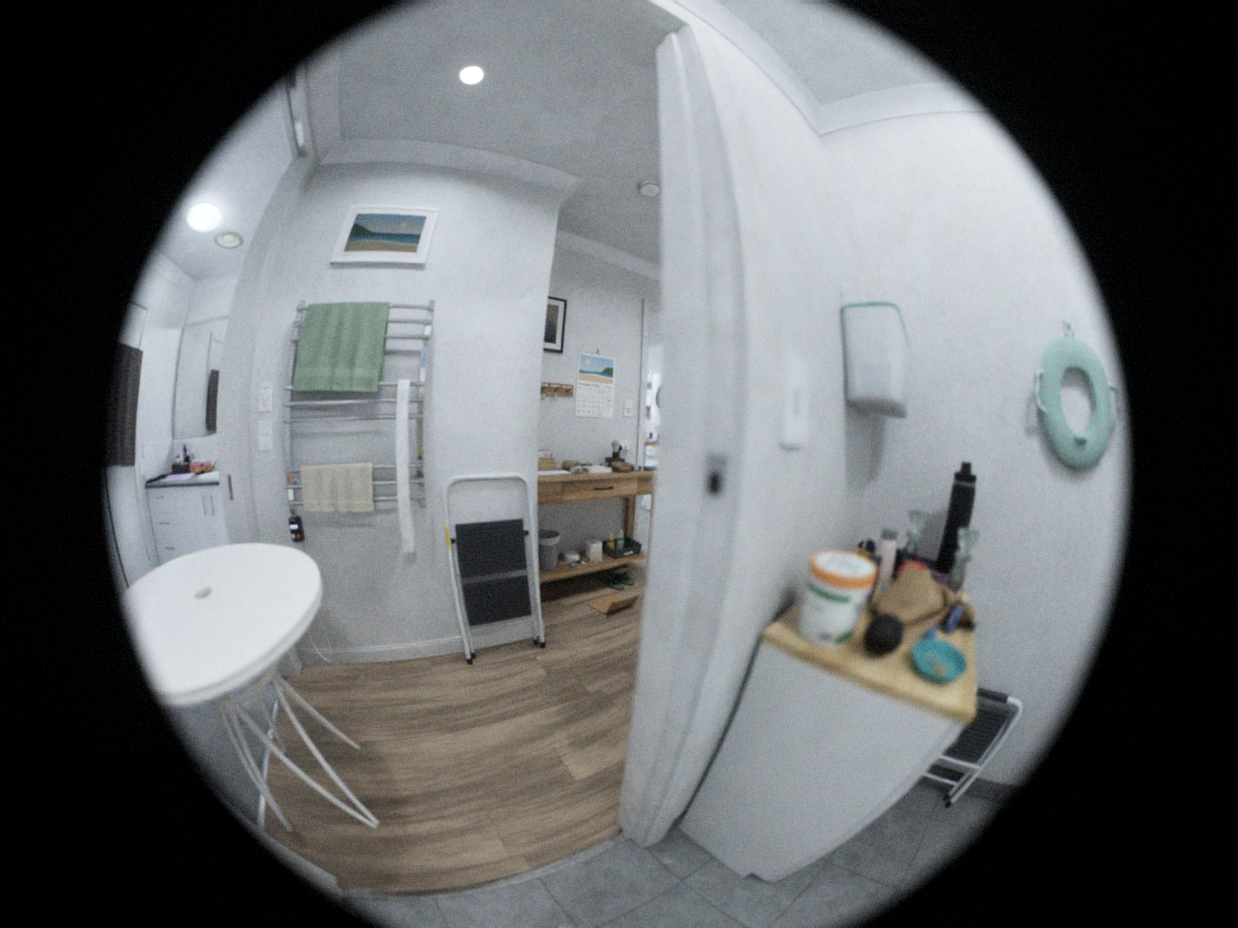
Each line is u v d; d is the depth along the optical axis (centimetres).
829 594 32.2
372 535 100.6
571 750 79.9
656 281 232.1
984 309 34.6
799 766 28.8
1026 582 26.6
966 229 29.7
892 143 34.7
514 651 133.5
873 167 46.2
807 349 38.0
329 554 89.0
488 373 121.7
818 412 41.9
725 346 28.8
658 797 37.5
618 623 167.1
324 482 79.6
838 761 23.9
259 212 48.9
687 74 22.8
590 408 214.4
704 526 32.2
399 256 87.6
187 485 64.8
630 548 215.0
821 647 32.7
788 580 43.3
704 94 22.3
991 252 25.5
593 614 175.3
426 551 115.0
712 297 29.4
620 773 70.9
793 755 30.3
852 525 67.3
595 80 52.8
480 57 31.9
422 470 104.9
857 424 58.9
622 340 221.9
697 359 30.6
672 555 34.7
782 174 33.9
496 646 135.0
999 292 28.3
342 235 69.0
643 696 41.3
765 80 34.2
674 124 27.3
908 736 17.0
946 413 51.5
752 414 28.4
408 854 23.3
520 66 41.1
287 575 42.0
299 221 53.7
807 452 40.4
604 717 97.6
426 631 115.9
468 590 119.8
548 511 207.1
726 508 29.9
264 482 69.1
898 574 43.5
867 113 33.3
